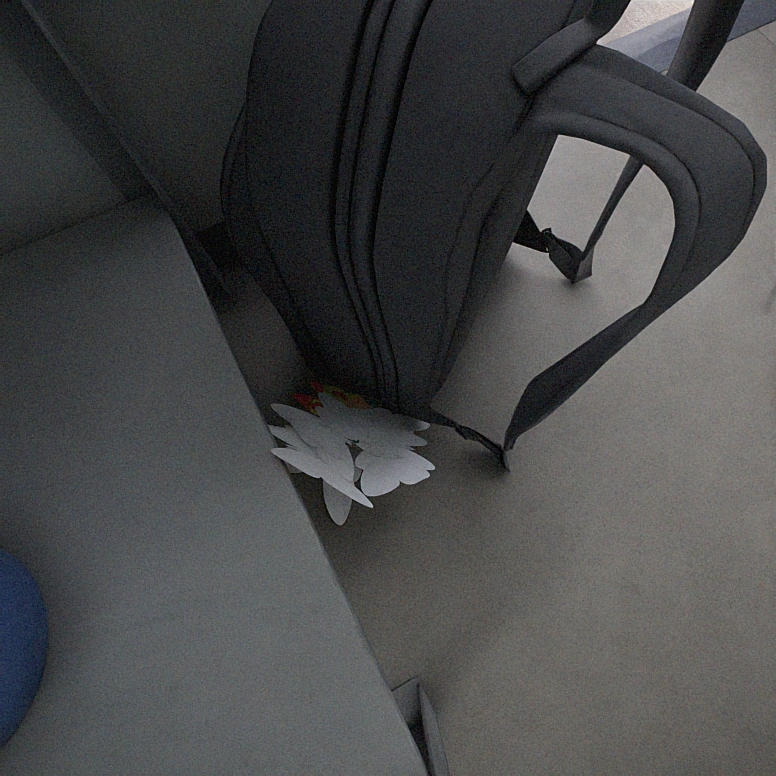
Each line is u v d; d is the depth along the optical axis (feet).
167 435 1.293
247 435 1.289
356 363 1.563
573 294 2.125
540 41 0.649
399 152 0.727
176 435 1.293
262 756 1.065
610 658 1.686
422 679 1.676
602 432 1.933
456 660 1.692
